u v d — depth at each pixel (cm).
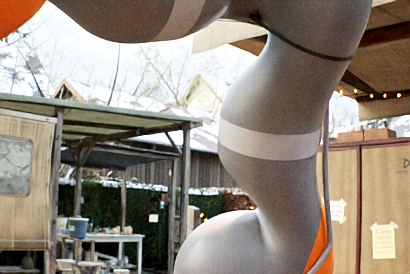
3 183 687.9
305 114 53.6
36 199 704.2
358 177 203.3
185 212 463.7
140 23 38.1
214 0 40.4
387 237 189.6
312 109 53.6
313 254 60.9
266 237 62.2
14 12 30.0
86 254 715.2
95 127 535.4
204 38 214.5
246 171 57.1
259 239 62.1
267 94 52.6
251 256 60.7
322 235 61.5
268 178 56.4
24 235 701.3
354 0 46.0
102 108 394.1
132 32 39.1
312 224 60.0
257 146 55.2
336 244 206.1
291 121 53.6
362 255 196.7
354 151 206.6
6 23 30.2
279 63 50.7
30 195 729.5
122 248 816.3
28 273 674.6
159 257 902.7
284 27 49.2
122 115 447.2
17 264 695.9
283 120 53.5
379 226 193.1
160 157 725.8
